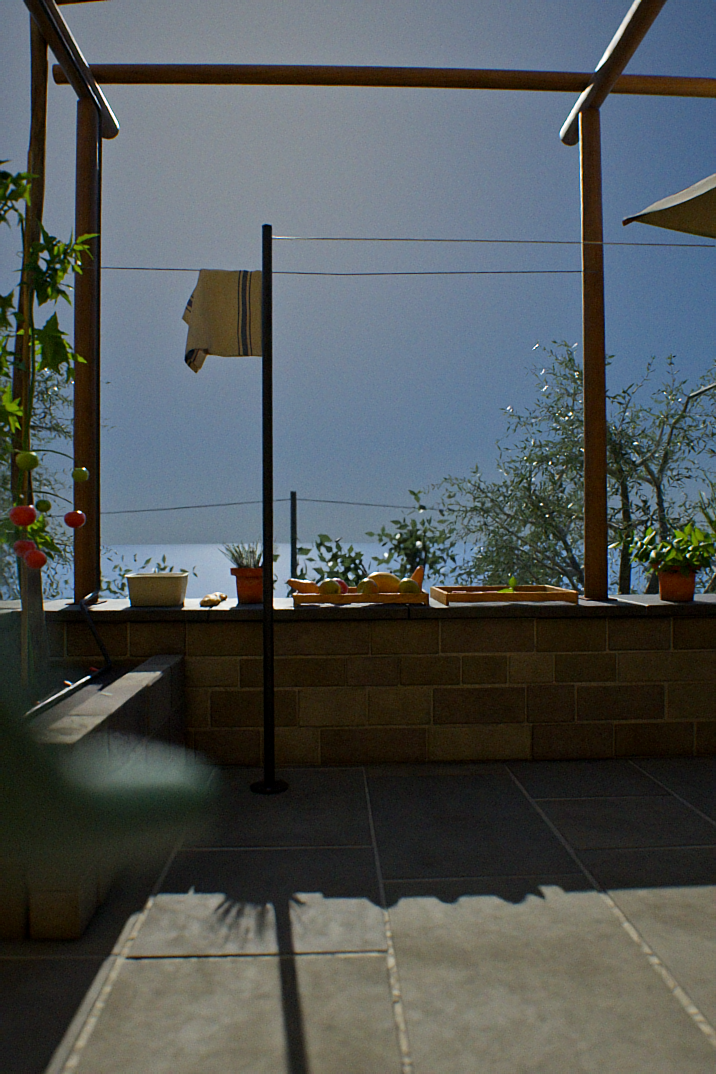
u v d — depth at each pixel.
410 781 2.398
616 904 1.574
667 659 2.620
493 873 1.734
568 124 2.986
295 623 2.569
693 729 2.627
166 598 2.641
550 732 2.600
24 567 2.137
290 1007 1.232
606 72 2.602
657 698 2.621
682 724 2.623
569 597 2.633
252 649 2.565
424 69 2.788
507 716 2.599
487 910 1.558
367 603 2.728
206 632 2.559
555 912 1.544
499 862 1.792
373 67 2.786
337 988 1.286
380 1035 1.158
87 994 1.263
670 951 1.385
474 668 2.595
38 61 2.412
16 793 0.093
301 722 2.569
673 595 2.716
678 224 2.802
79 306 2.724
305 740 2.572
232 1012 1.218
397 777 2.439
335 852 1.859
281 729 2.572
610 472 5.859
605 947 1.405
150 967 1.350
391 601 2.602
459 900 1.604
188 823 0.193
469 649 2.596
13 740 0.090
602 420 2.804
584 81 2.815
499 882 1.685
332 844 1.906
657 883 1.665
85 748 1.500
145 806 0.147
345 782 2.397
